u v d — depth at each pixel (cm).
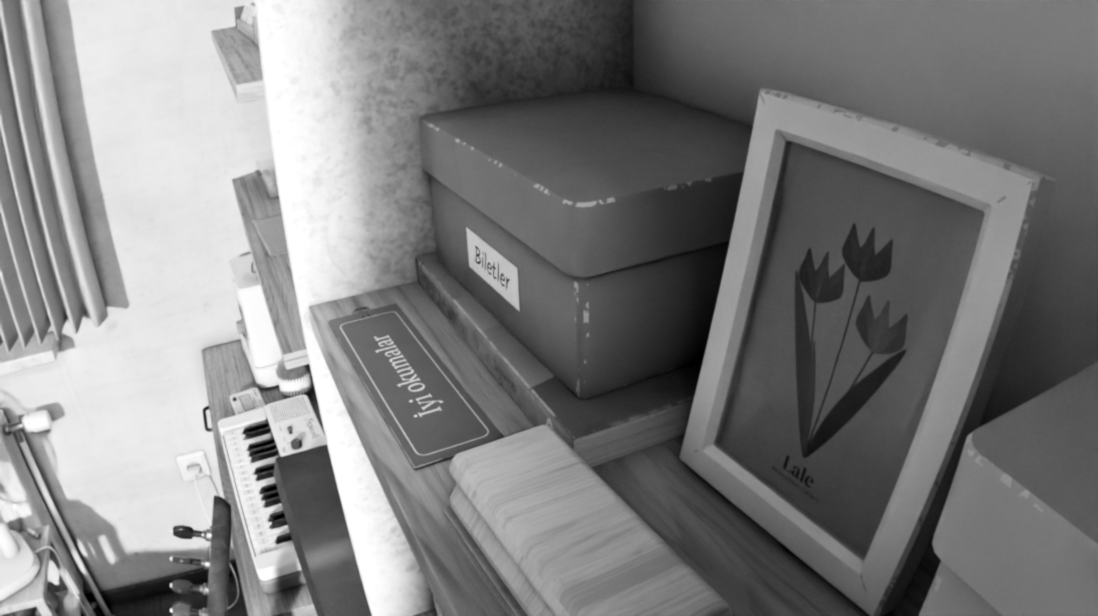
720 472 28.9
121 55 144.7
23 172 134.0
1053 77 22.9
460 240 41.0
